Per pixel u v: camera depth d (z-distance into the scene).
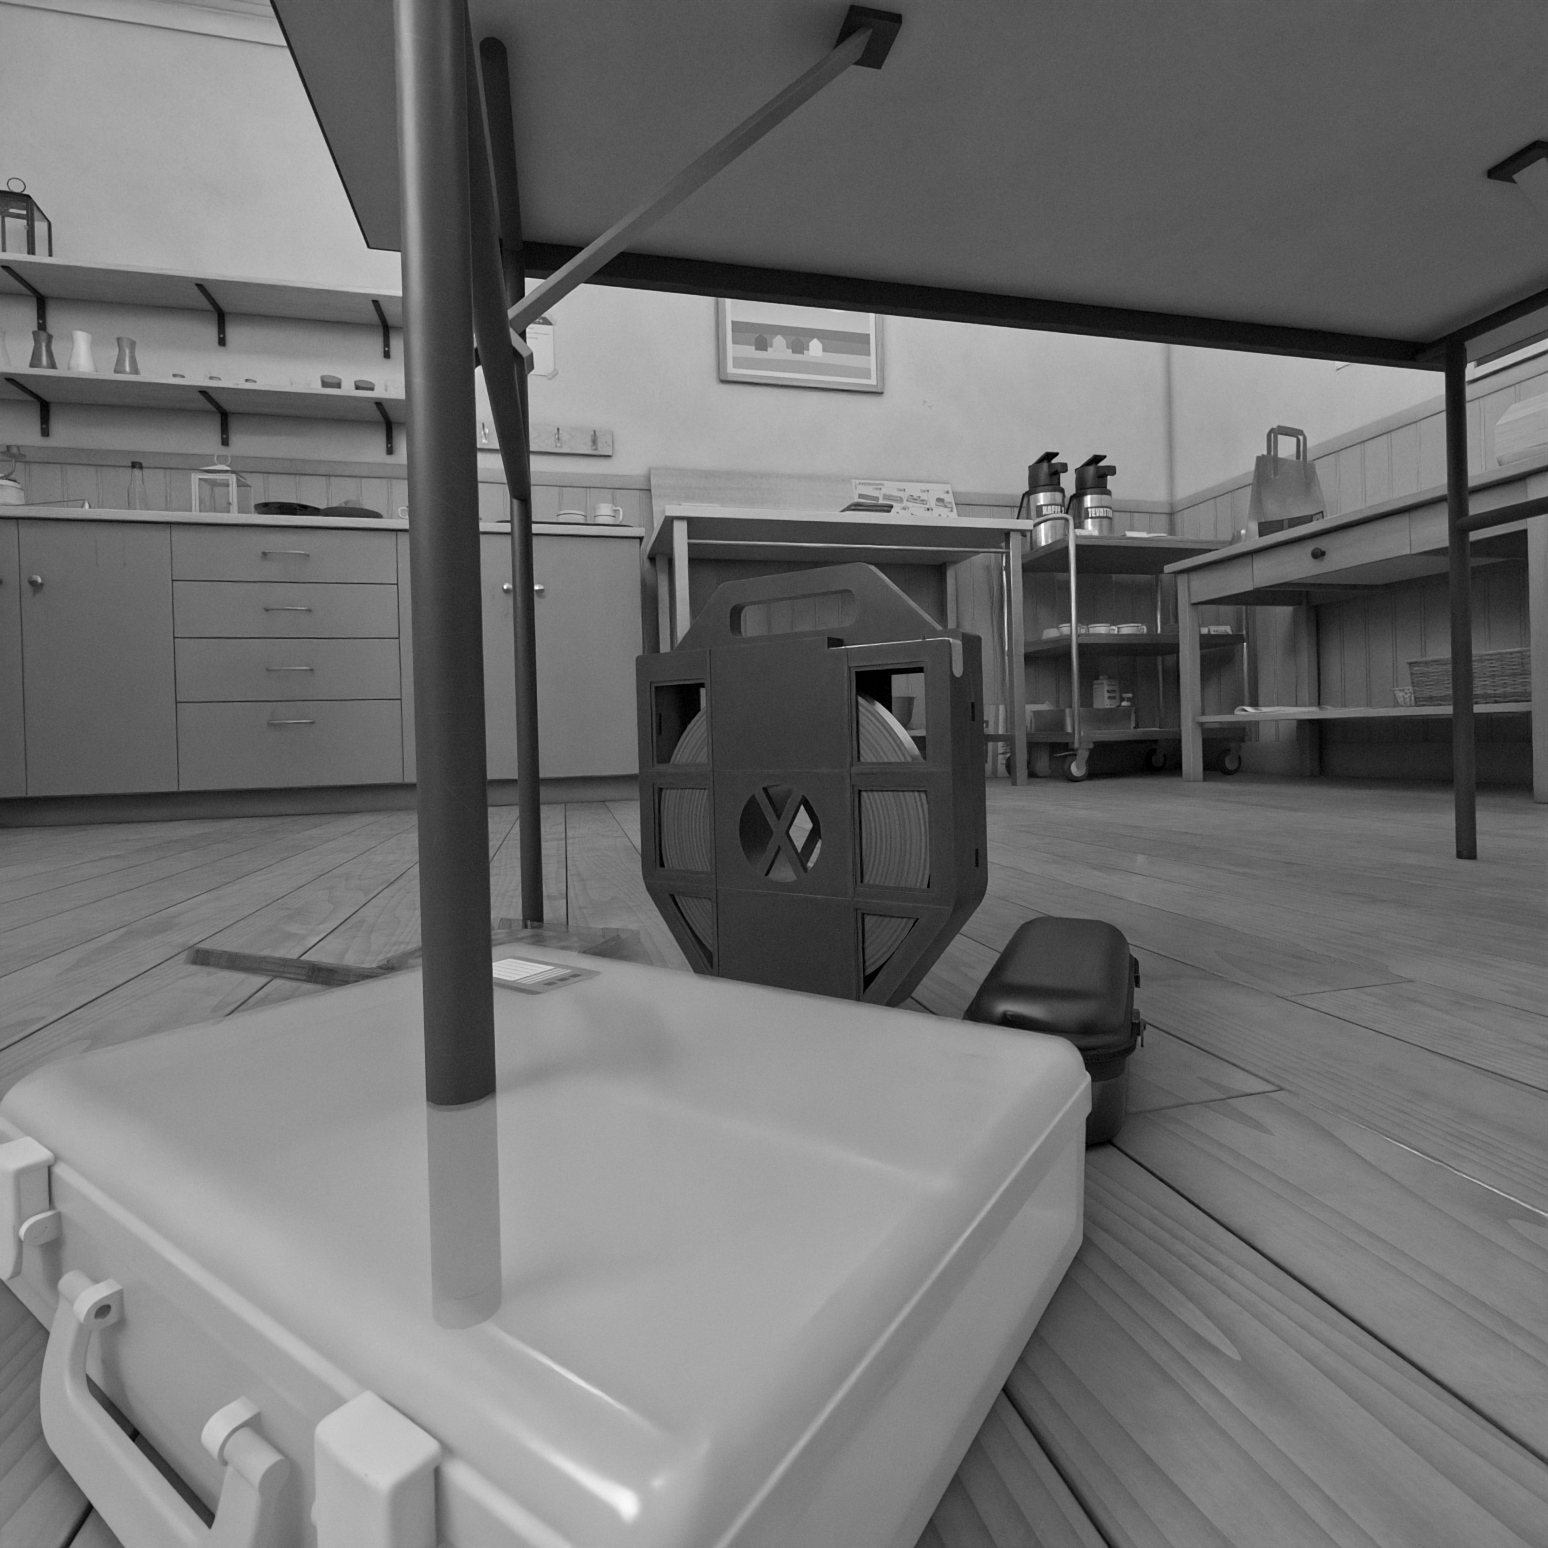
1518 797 1.990
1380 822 1.574
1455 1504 0.203
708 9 0.615
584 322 3.101
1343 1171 0.355
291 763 2.443
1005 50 0.660
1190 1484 0.211
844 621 3.344
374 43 0.637
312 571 2.457
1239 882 1.014
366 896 1.083
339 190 2.899
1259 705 3.284
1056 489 3.279
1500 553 2.186
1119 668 3.653
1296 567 2.441
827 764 0.535
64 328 2.701
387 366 2.936
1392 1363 0.248
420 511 0.269
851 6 0.614
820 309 3.312
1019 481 3.538
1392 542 2.158
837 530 2.819
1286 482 2.653
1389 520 2.164
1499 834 1.368
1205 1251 0.304
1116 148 0.775
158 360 2.765
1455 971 0.632
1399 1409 0.232
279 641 2.436
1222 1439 0.224
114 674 2.335
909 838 0.510
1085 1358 0.254
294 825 2.146
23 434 2.673
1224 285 1.021
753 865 0.570
